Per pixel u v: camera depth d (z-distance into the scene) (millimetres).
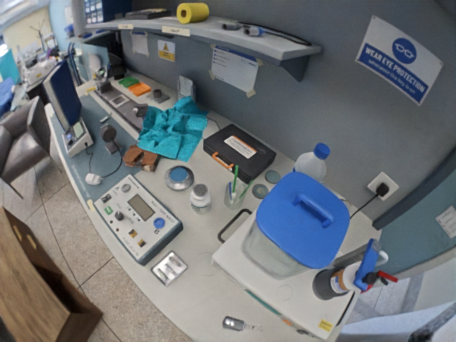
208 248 504
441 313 315
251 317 402
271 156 654
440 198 356
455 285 531
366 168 515
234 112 781
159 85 988
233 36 306
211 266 475
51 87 497
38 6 1768
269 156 653
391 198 490
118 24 491
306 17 355
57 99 560
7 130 1092
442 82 198
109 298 1038
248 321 395
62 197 1433
